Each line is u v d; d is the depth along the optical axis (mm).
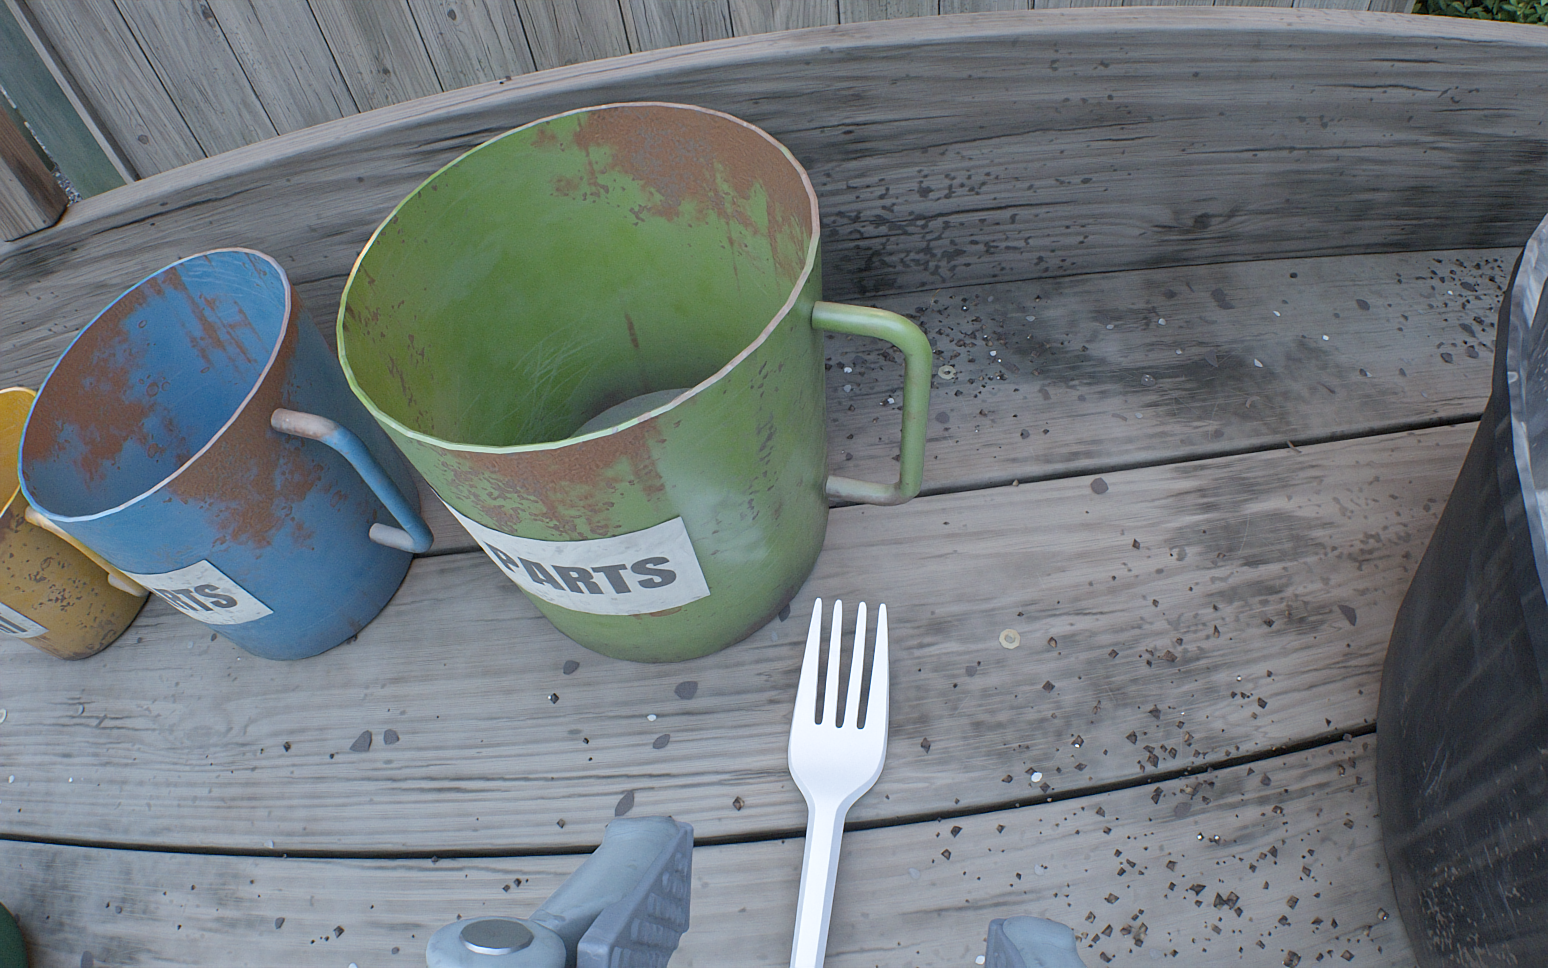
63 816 304
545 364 355
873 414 384
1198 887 259
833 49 310
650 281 346
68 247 329
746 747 307
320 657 341
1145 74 323
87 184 1577
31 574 297
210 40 957
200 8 917
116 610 345
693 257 332
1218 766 294
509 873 286
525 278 323
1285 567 322
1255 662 302
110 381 302
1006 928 121
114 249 336
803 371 245
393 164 329
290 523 284
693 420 211
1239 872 261
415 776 309
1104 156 358
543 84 315
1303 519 333
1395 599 308
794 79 319
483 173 283
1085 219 388
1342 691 291
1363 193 378
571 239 322
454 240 289
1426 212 389
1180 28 306
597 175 303
